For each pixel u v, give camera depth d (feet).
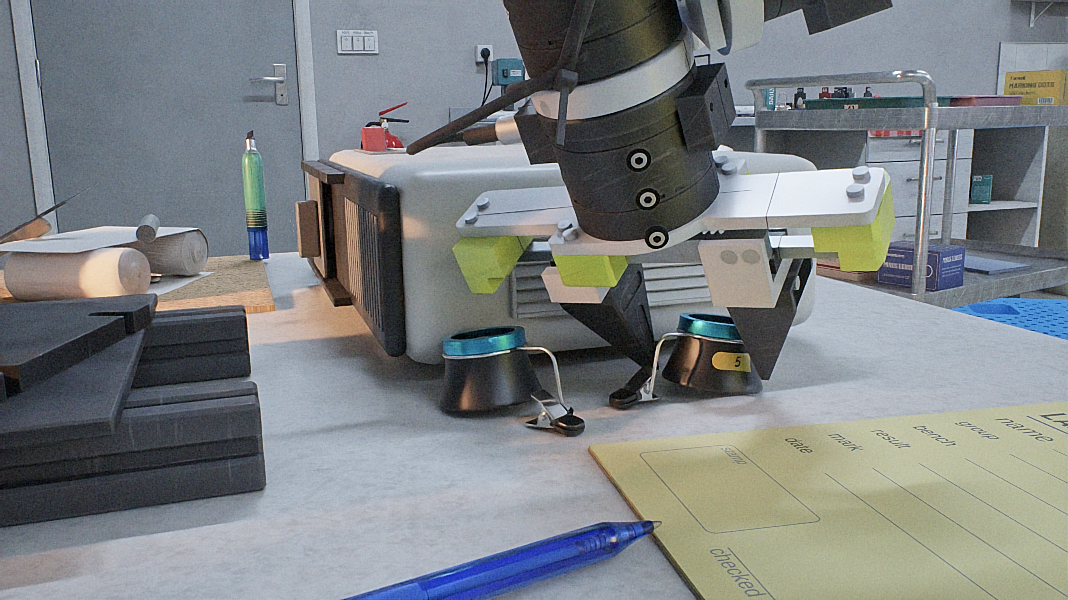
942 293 5.731
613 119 0.944
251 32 10.999
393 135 11.383
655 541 0.840
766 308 1.093
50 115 10.474
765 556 0.796
